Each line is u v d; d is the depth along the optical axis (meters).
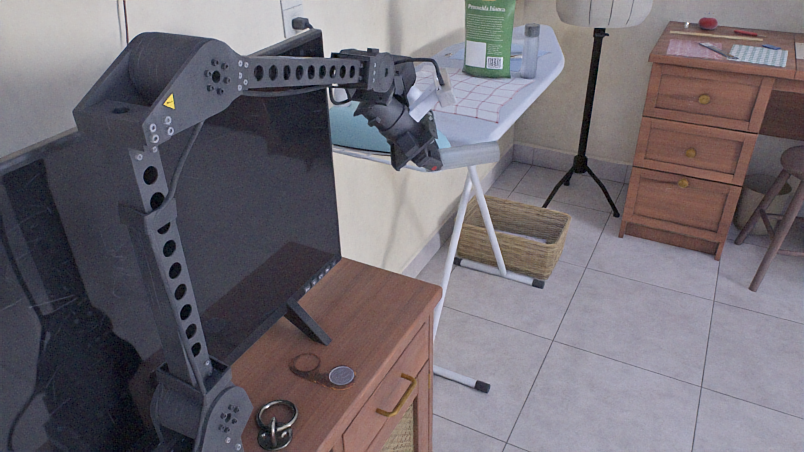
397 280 1.183
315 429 0.885
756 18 2.316
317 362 1.000
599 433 1.666
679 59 2.028
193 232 0.791
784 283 2.208
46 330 0.632
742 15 2.333
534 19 2.710
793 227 2.522
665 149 2.215
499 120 1.339
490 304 2.141
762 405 1.736
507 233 2.430
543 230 2.399
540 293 2.187
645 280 2.239
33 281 0.606
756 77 1.962
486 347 1.959
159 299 0.627
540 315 2.086
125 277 0.709
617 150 2.816
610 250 2.407
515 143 3.037
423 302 1.125
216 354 0.891
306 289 1.069
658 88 2.122
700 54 2.045
